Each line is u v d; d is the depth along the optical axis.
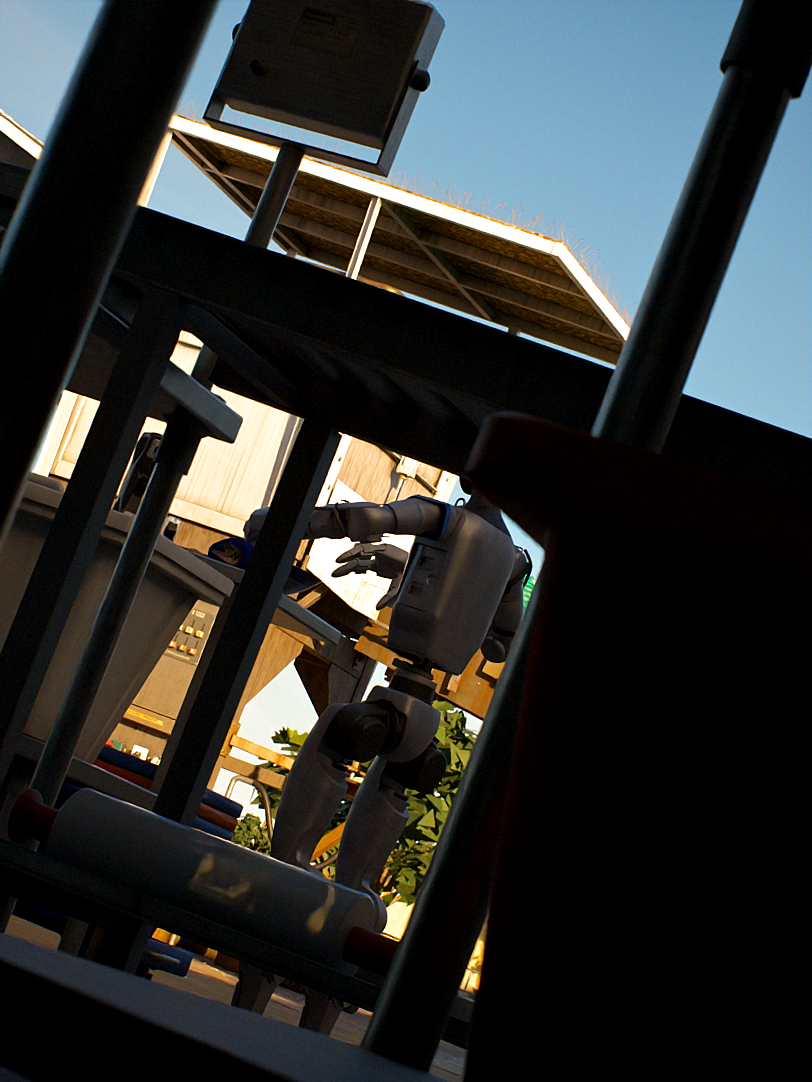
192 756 3.763
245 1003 5.787
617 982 1.107
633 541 1.120
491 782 1.612
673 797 1.106
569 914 1.121
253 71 4.036
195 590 5.645
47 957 1.148
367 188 14.842
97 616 3.968
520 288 15.775
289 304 3.345
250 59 4.057
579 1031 1.116
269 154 15.056
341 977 3.117
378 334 3.303
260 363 3.715
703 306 1.650
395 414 3.779
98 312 3.617
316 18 4.040
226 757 14.639
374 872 6.055
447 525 5.879
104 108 1.059
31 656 3.305
